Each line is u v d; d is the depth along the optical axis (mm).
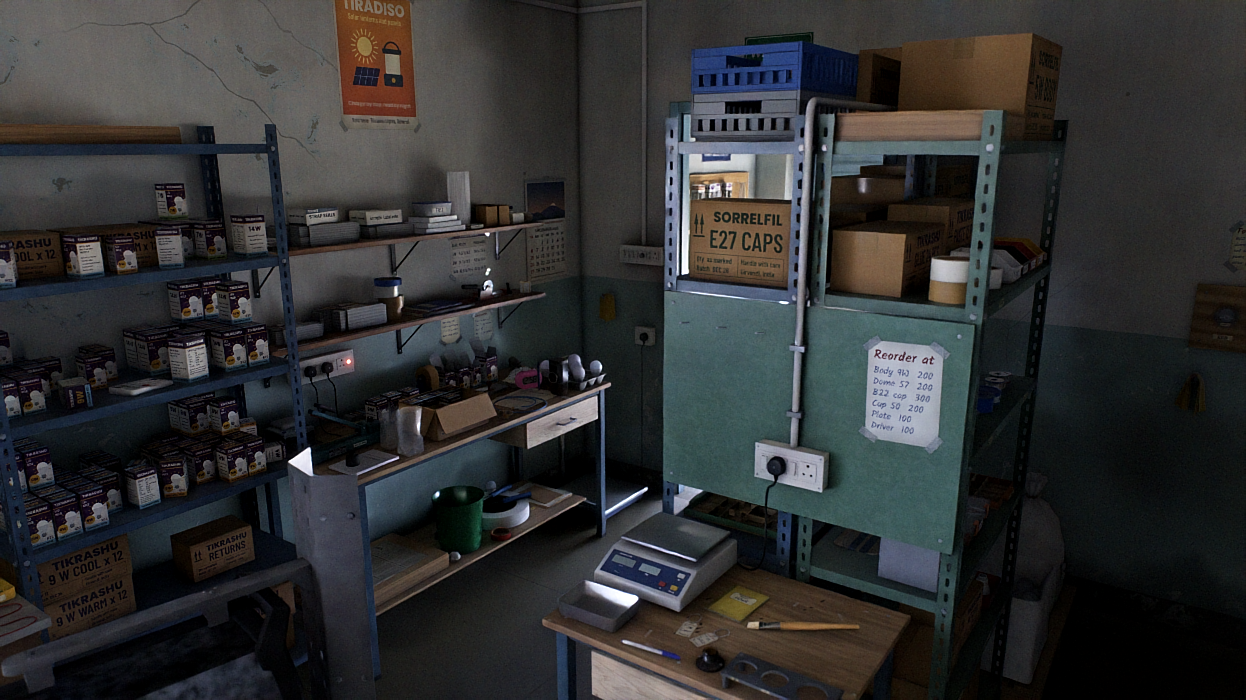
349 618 2099
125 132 2336
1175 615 3363
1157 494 3315
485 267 4113
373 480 2951
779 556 2243
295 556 3009
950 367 1870
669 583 2074
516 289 4266
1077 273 3322
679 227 4359
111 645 2475
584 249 4709
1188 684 3047
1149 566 3382
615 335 4703
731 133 2120
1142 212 3157
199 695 1839
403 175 3626
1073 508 3503
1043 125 2307
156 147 2384
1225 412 3132
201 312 2862
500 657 3220
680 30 4102
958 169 3234
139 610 2662
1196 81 2986
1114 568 3458
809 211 2025
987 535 2362
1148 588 3400
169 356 2594
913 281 2044
